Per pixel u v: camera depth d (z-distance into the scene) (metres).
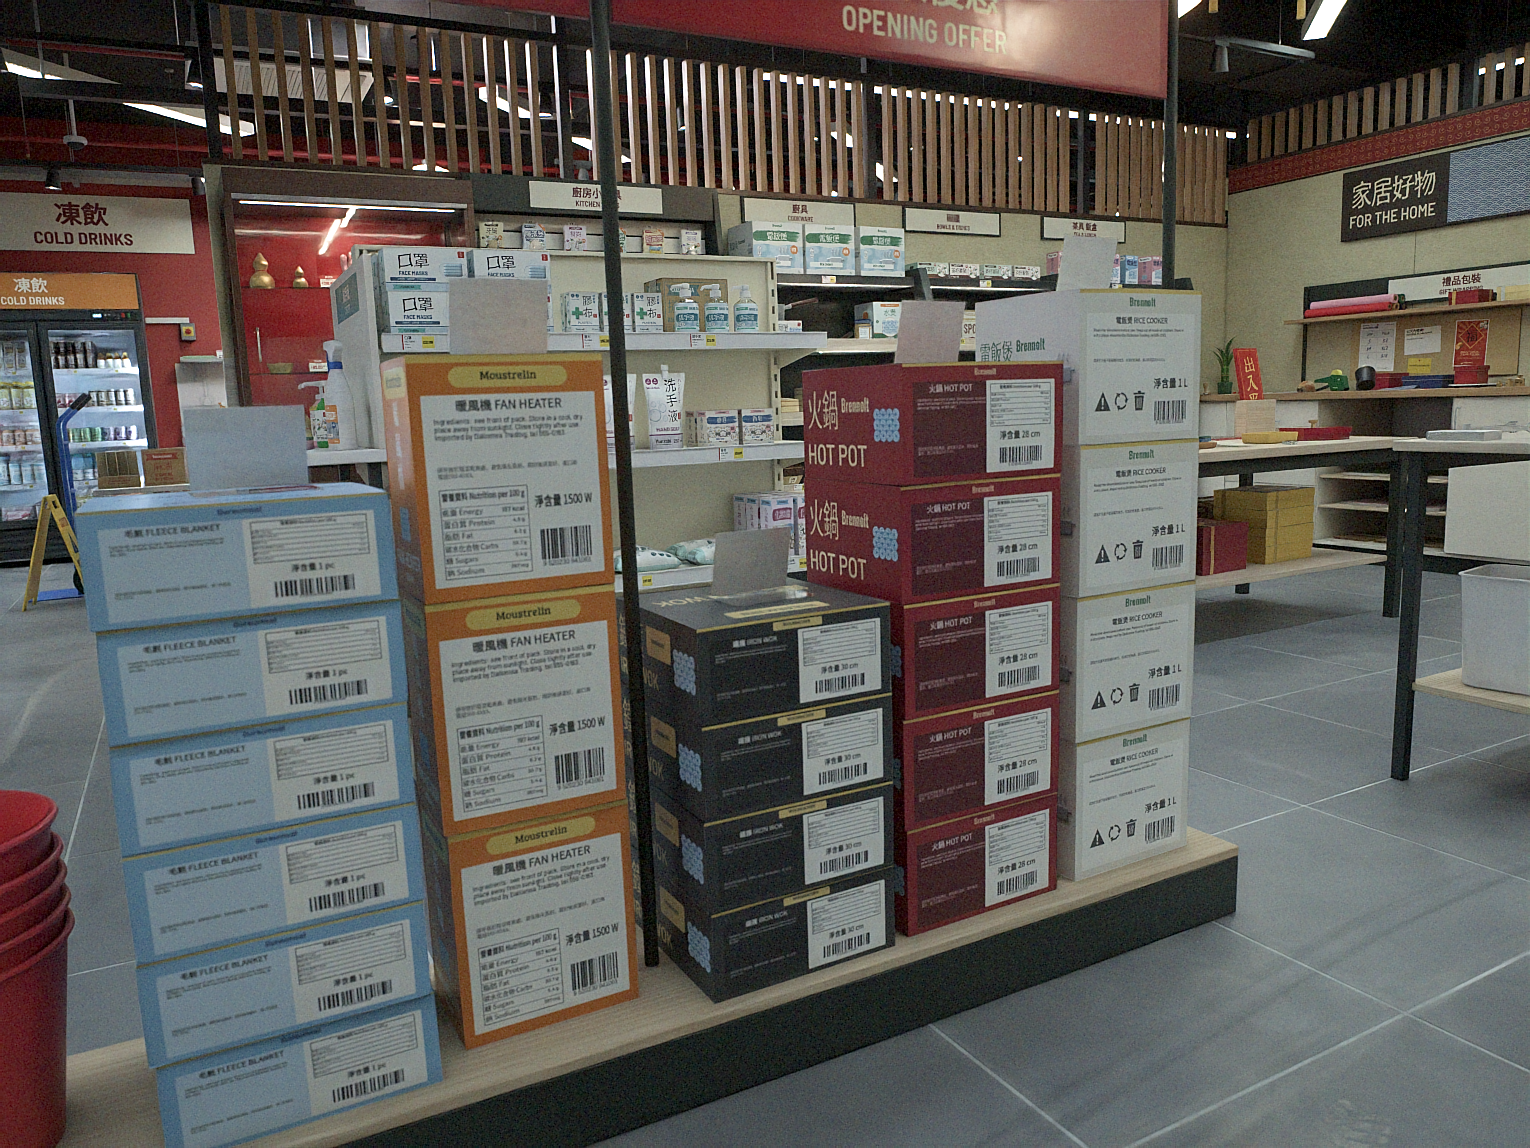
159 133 8.342
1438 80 5.718
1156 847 1.892
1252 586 5.153
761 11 1.476
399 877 1.260
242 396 4.393
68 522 5.953
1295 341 6.571
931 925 1.655
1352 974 1.718
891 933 1.607
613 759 1.426
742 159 5.317
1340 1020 1.594
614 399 1.450
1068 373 1.692
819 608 1.501
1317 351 6.450
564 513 1.355
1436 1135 1.337
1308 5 6.603
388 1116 1.255
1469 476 5.103
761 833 1.471
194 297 8.596
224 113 8.074
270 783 1.181
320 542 1.170
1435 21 6.464
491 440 1.300
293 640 1.173
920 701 1.588
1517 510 4.929
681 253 5.156
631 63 4.989
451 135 4.661
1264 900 1.982
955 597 1.603
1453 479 5.170
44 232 8.065
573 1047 1.381
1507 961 1.737
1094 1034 1.586
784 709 1.468
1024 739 1.693
